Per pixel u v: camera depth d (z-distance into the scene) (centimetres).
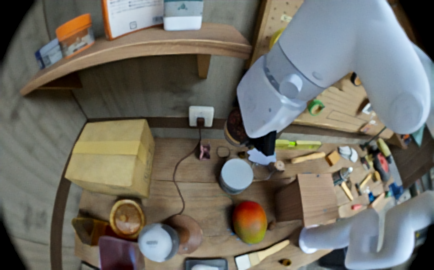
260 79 16.1
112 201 39.8
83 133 37.0
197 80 39.0
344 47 5.4
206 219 42.5
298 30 7.5
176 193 46.5
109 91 37.3
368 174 60.5
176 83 39.2
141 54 13.8
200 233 37.9
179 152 56.5
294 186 38.2
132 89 38.6
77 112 37.9
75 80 27.4
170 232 15.4
